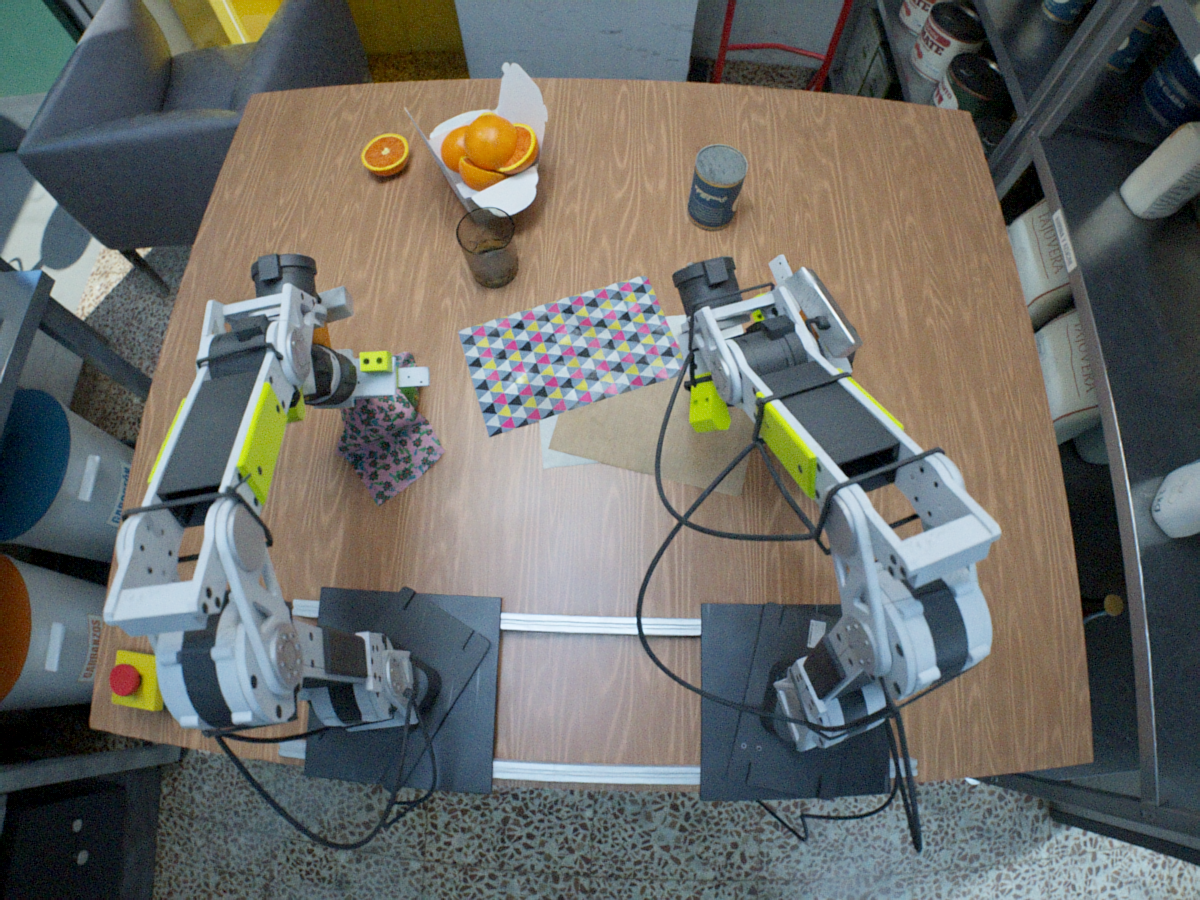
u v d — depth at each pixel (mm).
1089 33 795
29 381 1517
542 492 838
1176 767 642
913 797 396
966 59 1323
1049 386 1024
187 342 905
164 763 1450
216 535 343
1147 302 856
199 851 1381
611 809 1455
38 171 1266
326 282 938
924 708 752
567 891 1390
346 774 697
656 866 1412
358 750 697
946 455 860
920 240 977
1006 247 979
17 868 945
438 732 716
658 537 821
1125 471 768
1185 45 621
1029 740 736
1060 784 820
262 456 413
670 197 992
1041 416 882
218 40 2029
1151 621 702
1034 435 872
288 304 491
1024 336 924
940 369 903
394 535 817
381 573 800
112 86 1366
